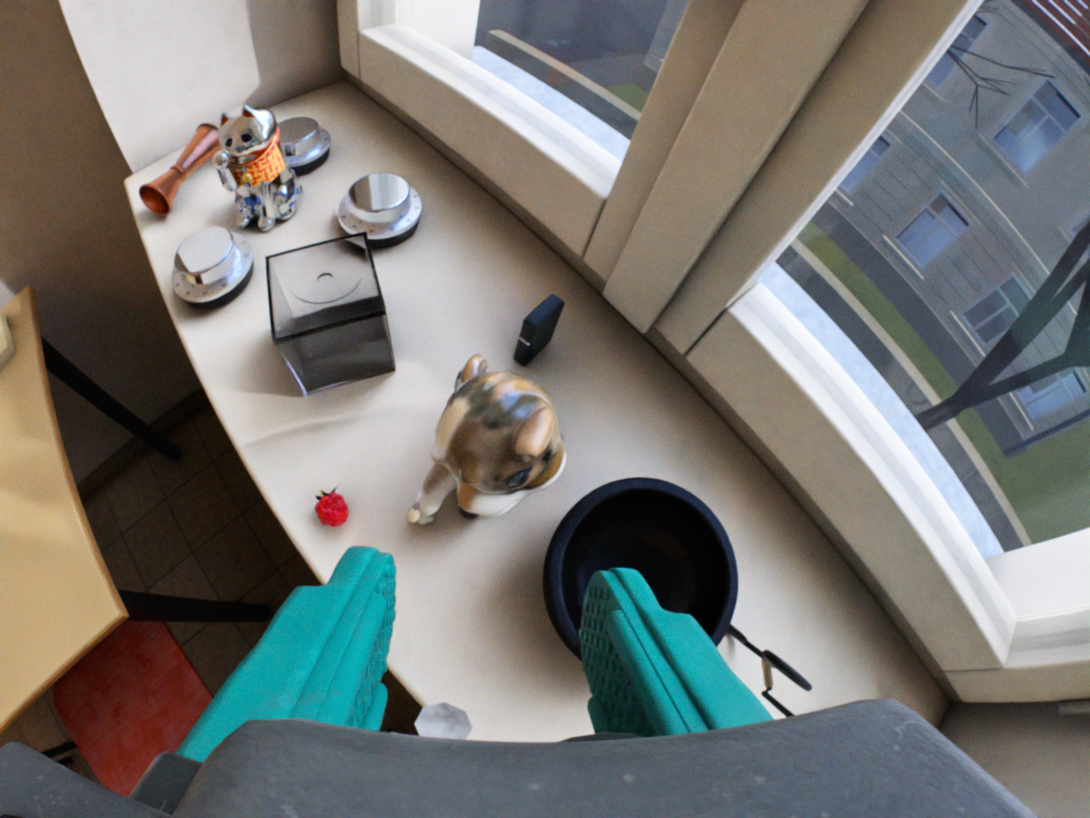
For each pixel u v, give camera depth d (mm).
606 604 95
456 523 309
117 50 246
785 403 301
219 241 311
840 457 286
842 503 306
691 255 273
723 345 316
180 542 1049
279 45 390
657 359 400
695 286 303
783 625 325
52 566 373
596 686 92
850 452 277
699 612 277
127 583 955
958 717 300
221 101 396
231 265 319
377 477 309
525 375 365
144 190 328
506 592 297
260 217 361
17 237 443
